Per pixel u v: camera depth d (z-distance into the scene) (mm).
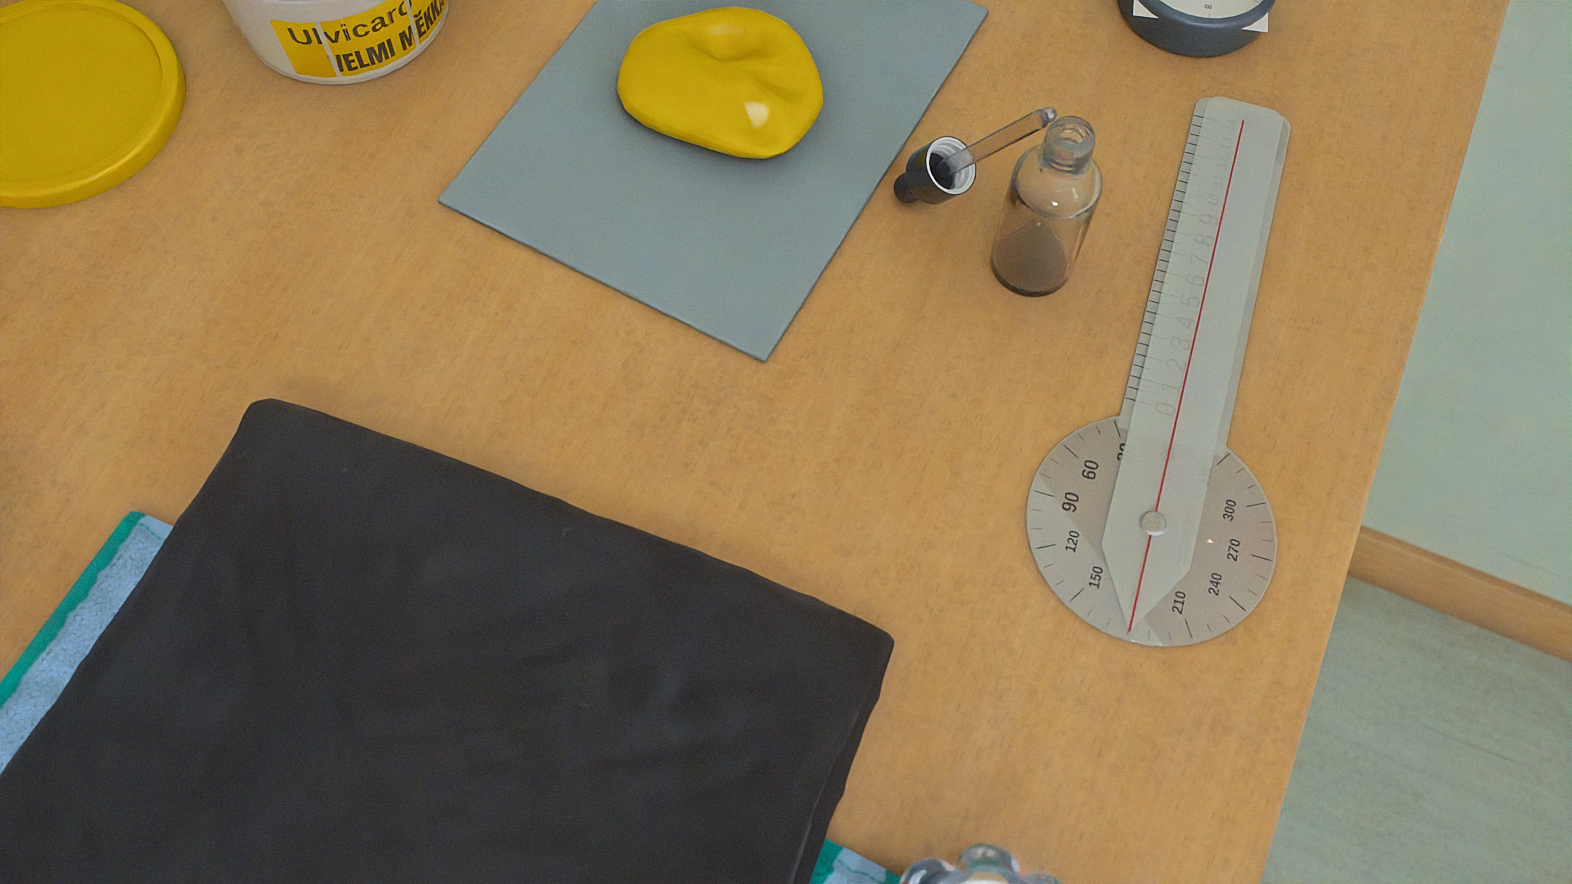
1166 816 461
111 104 570
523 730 459
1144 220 563
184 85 583
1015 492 510
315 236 553
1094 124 583
